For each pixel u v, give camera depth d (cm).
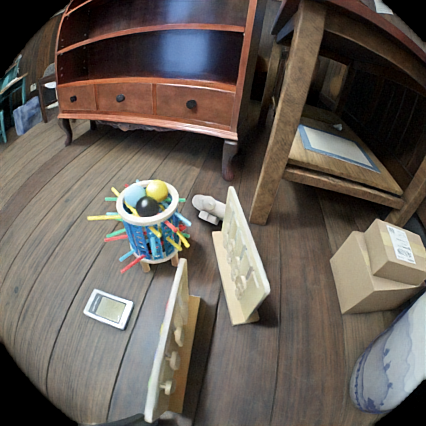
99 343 37.9
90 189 76.9
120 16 67.3
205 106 72.8
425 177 47.5
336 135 87.4
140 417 23.2
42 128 125.2
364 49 56.2
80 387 27.2
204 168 96.8
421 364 13.1
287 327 47.9
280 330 47.2
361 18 23.5
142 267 53.5
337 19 28.3
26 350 26.3
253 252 39.6
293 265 62.8
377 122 93.7
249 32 51.1
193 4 62.4
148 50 81.8
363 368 30.8
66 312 41.0
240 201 82.3
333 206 88.4
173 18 68.6
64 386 25.0
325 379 37.0
